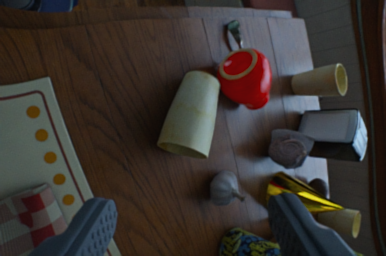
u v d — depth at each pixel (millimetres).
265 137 498
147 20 321
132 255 306
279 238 79
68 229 67
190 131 280
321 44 1164
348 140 463
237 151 441
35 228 220
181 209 359
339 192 1342
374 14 943
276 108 524
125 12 333
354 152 480
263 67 341
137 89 312
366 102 1062
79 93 266
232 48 431
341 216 609
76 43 261
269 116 507
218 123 409
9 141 216
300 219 73
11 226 214
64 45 253
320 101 1274
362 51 1017
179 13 395
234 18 435
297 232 67
